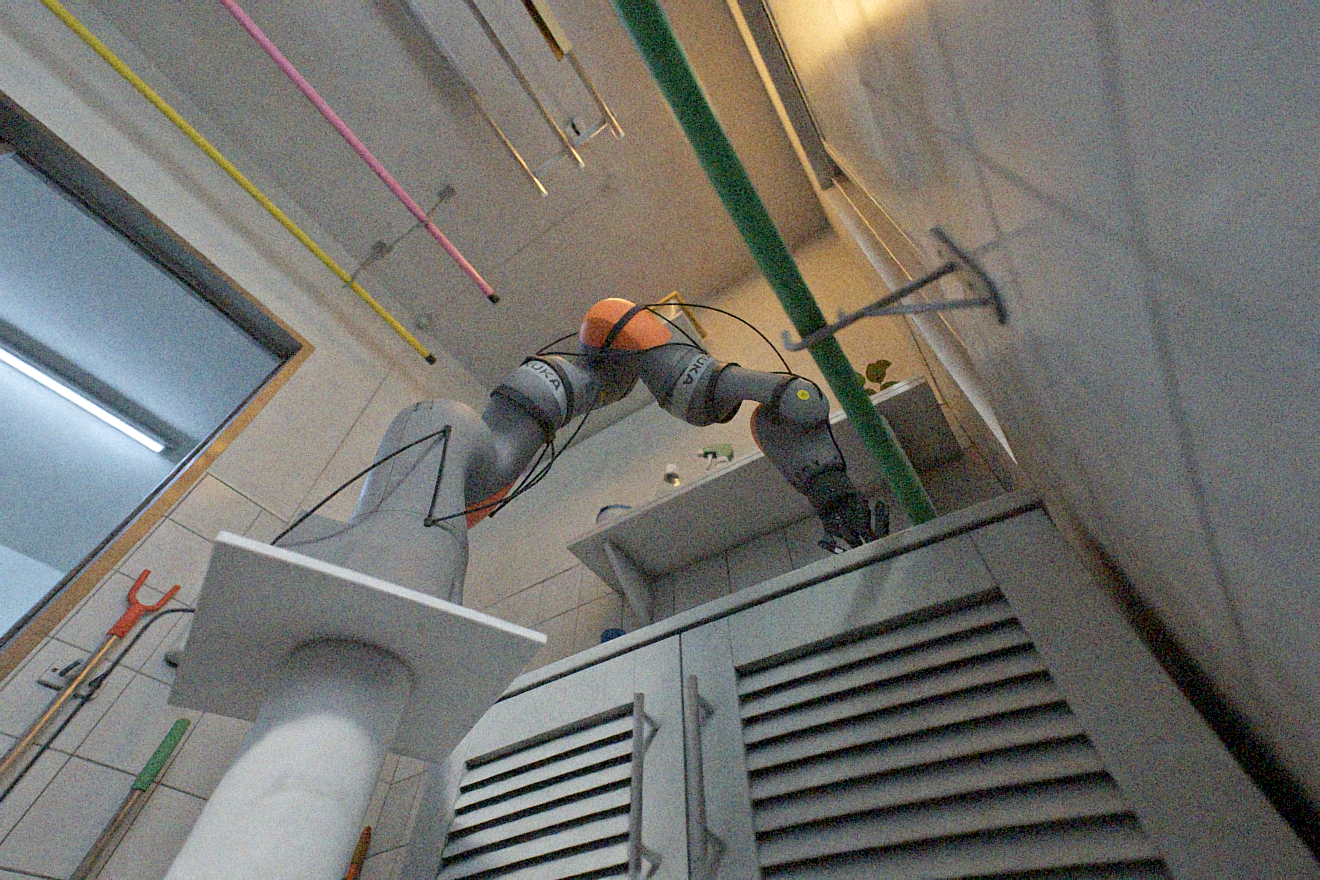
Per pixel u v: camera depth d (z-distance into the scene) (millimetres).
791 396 1031
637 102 2028
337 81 2028
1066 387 414
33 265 2466
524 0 1585
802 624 701
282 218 1911
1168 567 424
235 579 606
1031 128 269
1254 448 237
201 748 1303
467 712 760
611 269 2381
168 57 2017
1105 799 472
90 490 3206
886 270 1301
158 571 1374
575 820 1084
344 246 2362
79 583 1258
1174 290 228
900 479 689
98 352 2697
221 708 757
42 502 3264
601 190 2183
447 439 876
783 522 1370
